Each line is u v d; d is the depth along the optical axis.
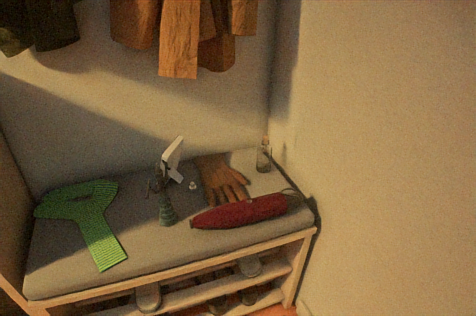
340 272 0.643
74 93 0.579
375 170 0.471
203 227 0.573
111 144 0.693
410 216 0.415
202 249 0.565
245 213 0.582
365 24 0.402
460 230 0.332
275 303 0.953
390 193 0.448
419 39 0.323
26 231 0.595
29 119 0.566
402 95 0.378
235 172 0.738
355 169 0.521
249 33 0.502
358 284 0.583
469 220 0.317
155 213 0.630
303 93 0.626
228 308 0.872
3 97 0.511
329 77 0.526
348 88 0.484
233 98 0.750
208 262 0.586
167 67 0.495
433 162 0.355
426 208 0.382
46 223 0.587
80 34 0.510
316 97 0.584
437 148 0.344
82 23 0.498
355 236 0.564
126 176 0.732
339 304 0.673
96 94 0.602
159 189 0.538
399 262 0.455
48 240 0.550
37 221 0.591
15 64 0.485
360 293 0.581
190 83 0.679
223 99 0.741
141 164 0.765
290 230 0.634
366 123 0.465
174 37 0.463
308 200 0.719
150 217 0.620
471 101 0.281
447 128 0.322
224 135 0.812
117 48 0.560
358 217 0.543
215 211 0.576
